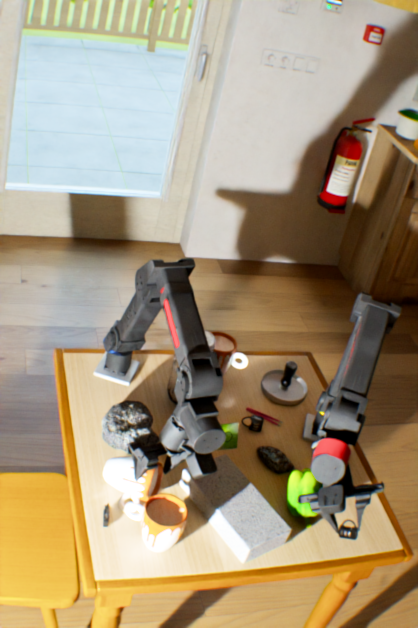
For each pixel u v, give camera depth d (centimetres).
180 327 129.5
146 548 131.6
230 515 136.1
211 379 125.6
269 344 325.0
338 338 340.3
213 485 141.8
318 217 377.8
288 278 377.4
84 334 304.0
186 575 128.3
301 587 217.8
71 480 141.8
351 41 320.0
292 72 324.2
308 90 331.7
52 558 158.1
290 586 217.5
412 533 245.1
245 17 302.8
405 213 335.9
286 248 385.4
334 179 348.0
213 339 160.6
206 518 140.4
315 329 342.7
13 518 165.0
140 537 133.5
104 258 357.2
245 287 361.2
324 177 350.3
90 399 162.7
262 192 361.0
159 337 312.9
